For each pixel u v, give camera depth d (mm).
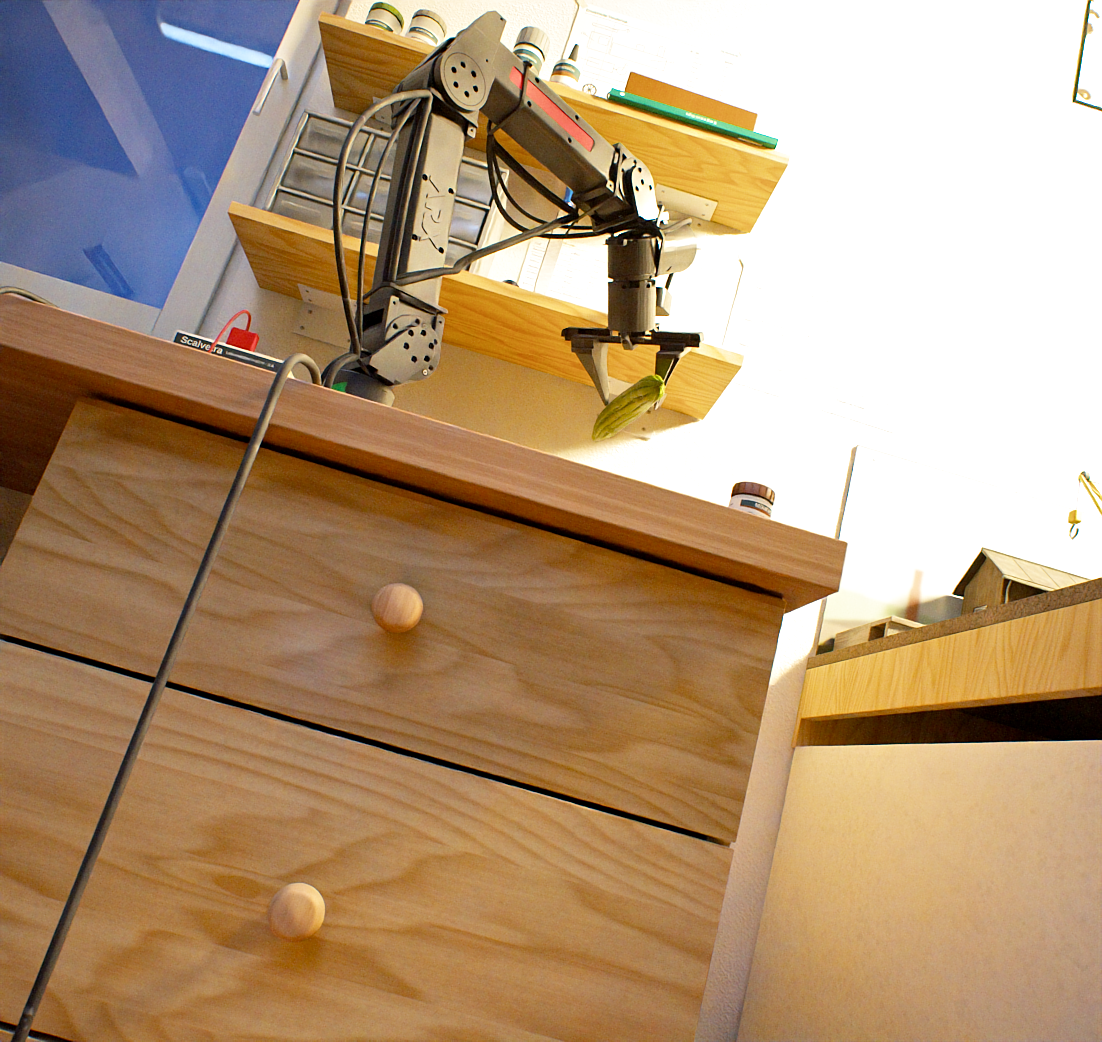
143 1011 567
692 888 618
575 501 634
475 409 1366
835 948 972
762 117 1549
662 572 671
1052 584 1248
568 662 648
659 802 630
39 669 611
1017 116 1603
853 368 1445
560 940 601
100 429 656
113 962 572
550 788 625
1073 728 1198
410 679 634
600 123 1338
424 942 593
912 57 1613
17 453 990
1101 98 1624
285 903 562
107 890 582
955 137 1579
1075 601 740
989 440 1439
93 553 634
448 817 614
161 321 1382
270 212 1191
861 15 1625
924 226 1527
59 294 1377
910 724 1289
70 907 487
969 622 897
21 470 1089
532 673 643
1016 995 671
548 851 615
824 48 1598
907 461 1409
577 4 1569
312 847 600
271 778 609
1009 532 1397
